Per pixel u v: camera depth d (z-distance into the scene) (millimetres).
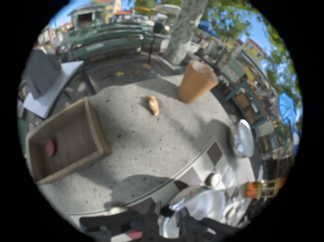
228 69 1433
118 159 113
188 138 165
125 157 119
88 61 1140
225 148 177
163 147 144
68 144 87
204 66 168
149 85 210
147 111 172
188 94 180
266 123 1197
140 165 119
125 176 103
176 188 109
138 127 150
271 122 1019
